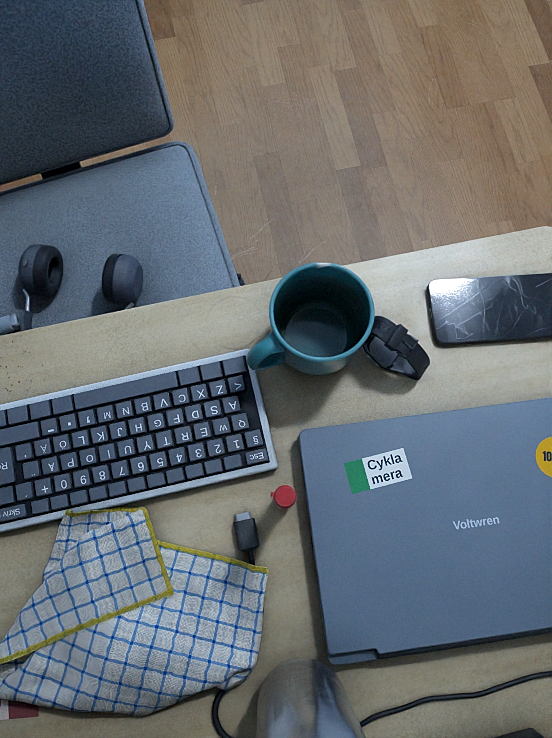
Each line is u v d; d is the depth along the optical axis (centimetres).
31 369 61.1
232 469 57.2
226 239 144.0
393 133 151.3
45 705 52.1
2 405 58.8
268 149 150.1
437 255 64.2
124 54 78.8
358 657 53.1
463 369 61.1
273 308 53.5
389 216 145.6
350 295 57.7
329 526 55.1
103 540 54.6
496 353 61.5
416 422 57.4
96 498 56.1
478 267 63.9
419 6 161.3
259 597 53.8
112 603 53.6
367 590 53.7
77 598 53.5
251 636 53.4
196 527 57.3
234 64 156.4
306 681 45.5
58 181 96.4
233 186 147.6
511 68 156.4
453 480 56.1
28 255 84.8
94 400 58.4
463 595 53.6
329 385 60.7
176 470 56.8
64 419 57.9
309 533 57.2
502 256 64.2
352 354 53.3
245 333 62.0
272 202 146.5
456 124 152.0
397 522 55.2
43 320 90.6
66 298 91.5
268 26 159.4
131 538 55.3
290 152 149.9
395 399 60.4
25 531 57.2
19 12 68.9
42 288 85.9
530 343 61.8
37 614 53.4
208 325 62.3
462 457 56.6
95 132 90.6
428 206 146.3
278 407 60.2
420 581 53.9
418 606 53.4
